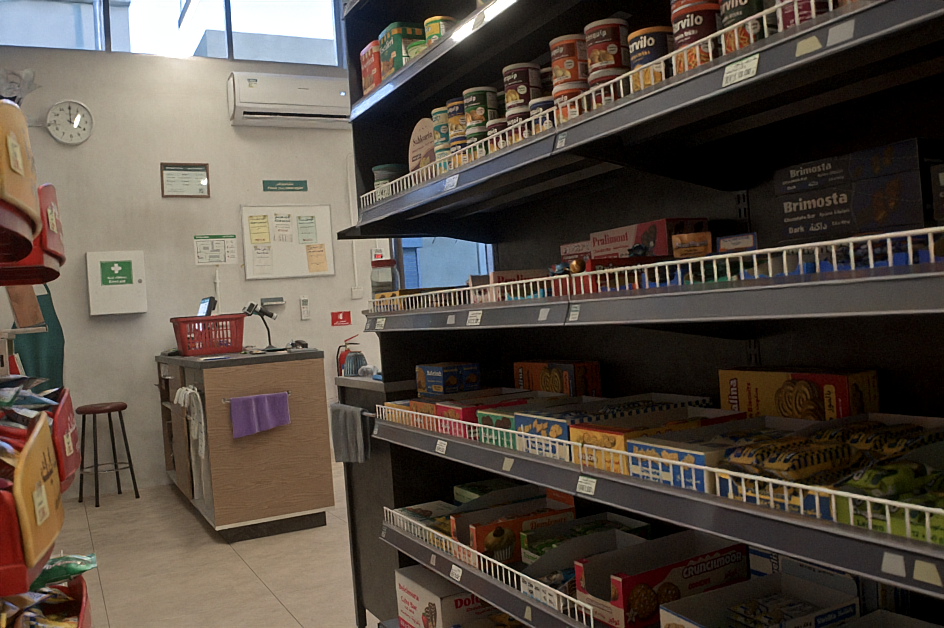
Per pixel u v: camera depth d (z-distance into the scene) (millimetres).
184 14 5336
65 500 5258
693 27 1139
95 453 5025
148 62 5636
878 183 1190
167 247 5658
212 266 5796
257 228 5939
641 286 1291
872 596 1275
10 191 800
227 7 5970
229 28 5973
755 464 1101
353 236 2520
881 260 915
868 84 1165
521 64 1562
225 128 5869
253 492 3983
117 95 5536
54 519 887
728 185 1577
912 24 805
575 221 2111
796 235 1333
